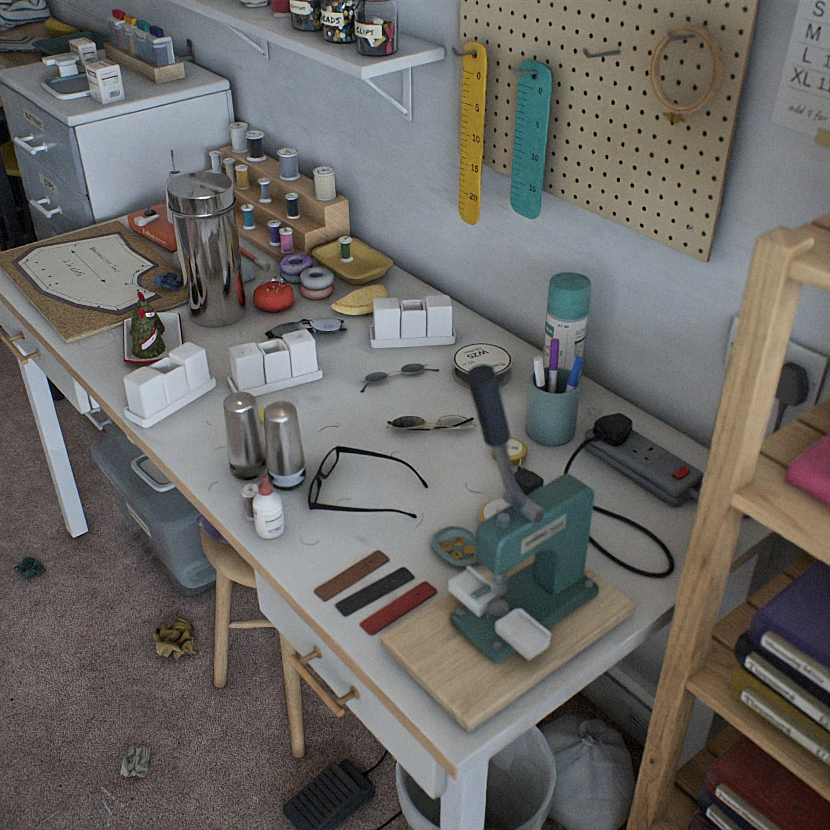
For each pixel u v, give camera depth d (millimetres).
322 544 1313
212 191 1637
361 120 1892
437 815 1750
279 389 1605
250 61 2134
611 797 1705
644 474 1388
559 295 1485
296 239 1979
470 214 1654
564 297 1482
